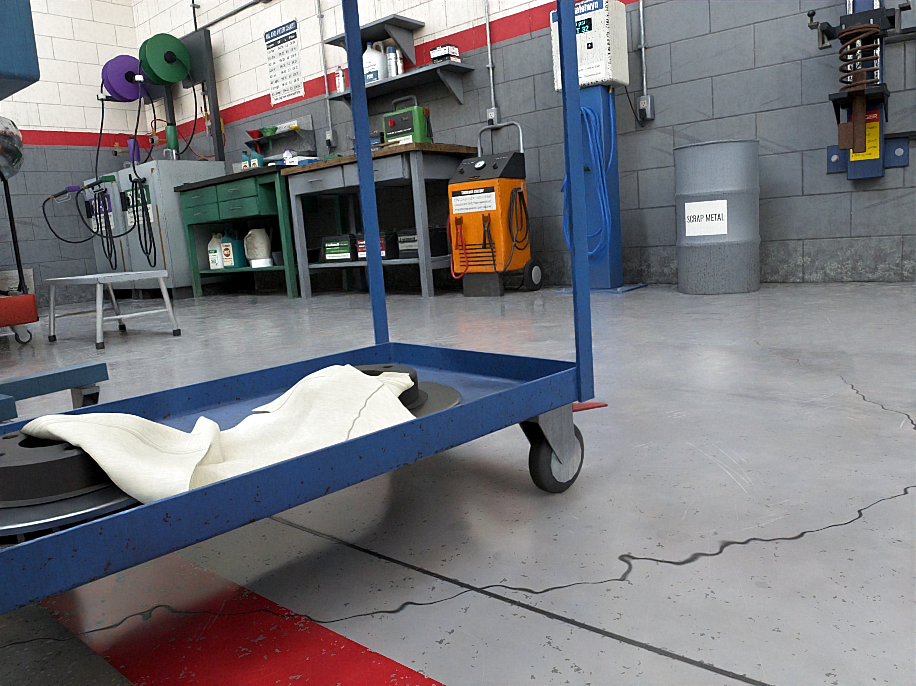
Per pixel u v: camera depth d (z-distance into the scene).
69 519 0.514
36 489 0.551
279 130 5.254
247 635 0.611
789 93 2.972
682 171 2.907
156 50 5.370
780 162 3.050
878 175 2.750
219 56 5.607
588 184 3.318
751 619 0.574
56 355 2.635
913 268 2.791
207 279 5.537
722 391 1.321
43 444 0.670
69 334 3.393
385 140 4.015
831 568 0.642
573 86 0.774
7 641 0.625
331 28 4.713
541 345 1.994
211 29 5.614
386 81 4.149
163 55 5.419
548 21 3.655
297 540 0.806
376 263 1.117
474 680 0.527
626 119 3.479
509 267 3.506
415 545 0.770
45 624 0.653
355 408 0.752
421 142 3.598
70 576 0.444
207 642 0.603
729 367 1.519
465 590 0.664
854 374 1.364
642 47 3.326
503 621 0.605
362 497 0.927
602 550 0.722
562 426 0.860
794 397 1.237
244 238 4.934
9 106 5.590
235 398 0.956
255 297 4.895
